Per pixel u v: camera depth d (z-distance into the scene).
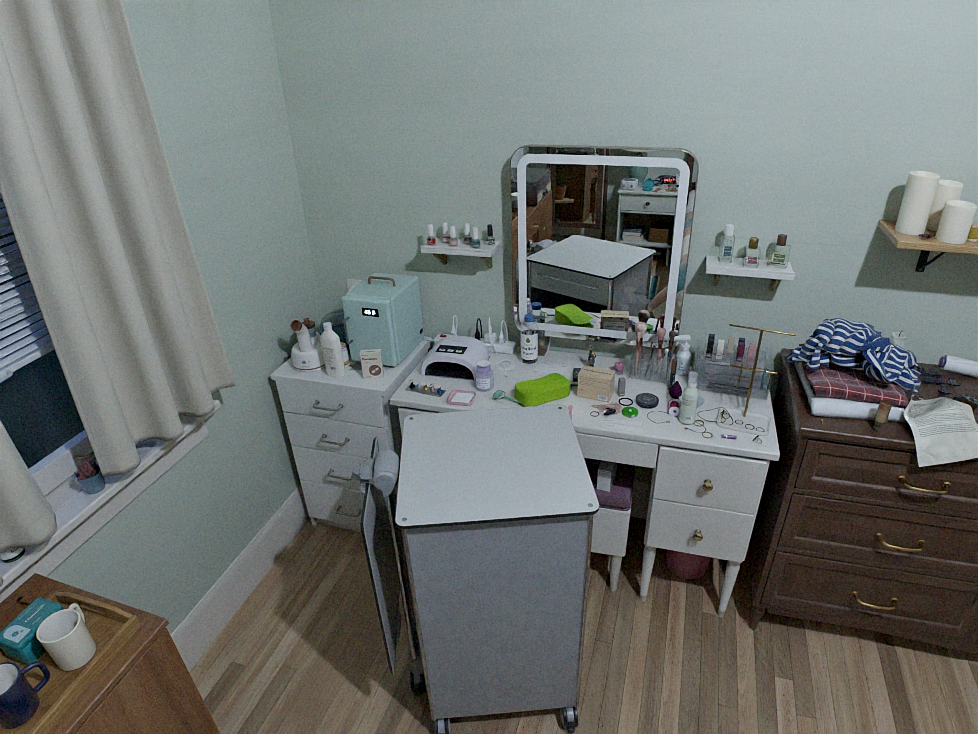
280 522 2.375
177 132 1.673
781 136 1.702
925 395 1.690
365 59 1.954
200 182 1.784
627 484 2.029
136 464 1.501
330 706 1.840
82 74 1.257
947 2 1.429
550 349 2.273
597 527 2.036
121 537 1.650
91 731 1.091
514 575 1.431
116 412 1.422
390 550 1.761
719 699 1.809
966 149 1.570
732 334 2.032
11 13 1.105
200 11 1.684
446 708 1.683
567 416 1.646
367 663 1.969
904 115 1.580
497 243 2.101
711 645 1.976
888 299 1.822
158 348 1.603
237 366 2.050
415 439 1.579
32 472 1.463
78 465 1.577
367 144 2.097
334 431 2.203
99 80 1.261
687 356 2.020
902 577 1.725
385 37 1.900
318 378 2.126
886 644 1.932
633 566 2.291
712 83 1.691
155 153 1.471
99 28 1.227
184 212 1.740
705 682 1.861
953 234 1.511
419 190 2.123
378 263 2.318
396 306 2.090
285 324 2.284
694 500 1.823
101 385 1.374
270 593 2.233
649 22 1.664
